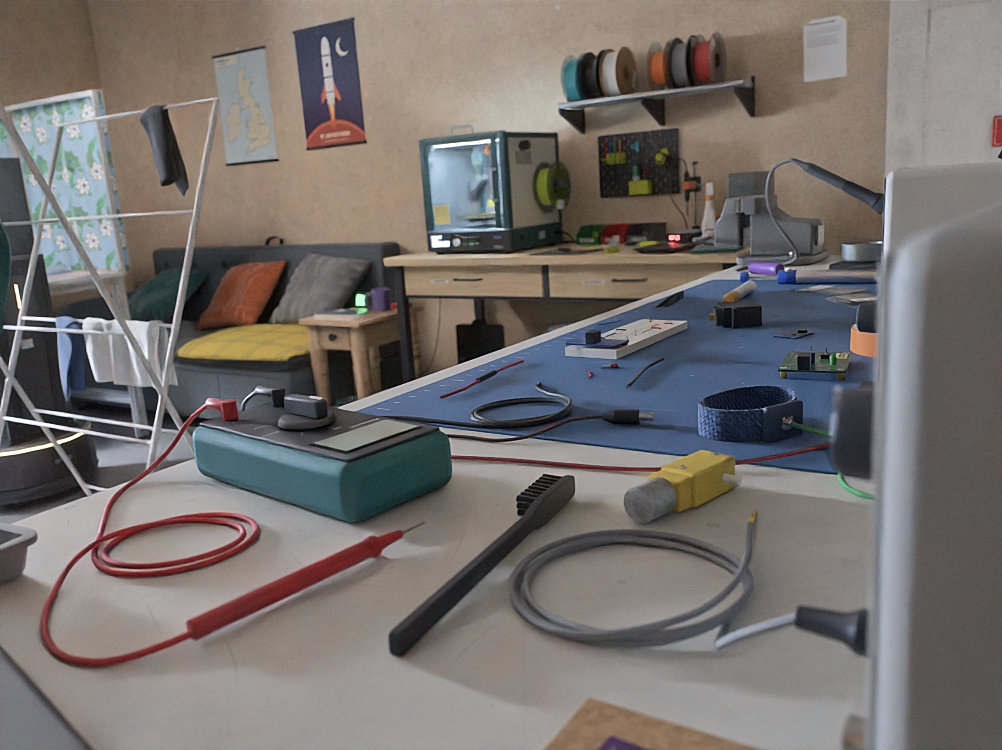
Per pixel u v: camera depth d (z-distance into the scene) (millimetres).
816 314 947
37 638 343
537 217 3516
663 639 304
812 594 335
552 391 680
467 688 288
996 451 143
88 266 1631
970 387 143
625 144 3576
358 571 383
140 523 460
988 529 147
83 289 3756
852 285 1151
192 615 353
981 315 140
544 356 820
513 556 388
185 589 377
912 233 454
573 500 451
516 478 490
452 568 380
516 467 510
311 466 444
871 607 166
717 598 316
